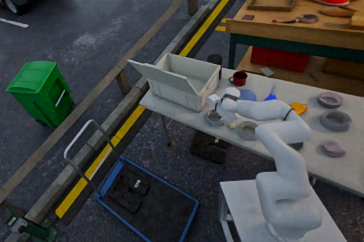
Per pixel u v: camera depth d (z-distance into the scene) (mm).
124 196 1894
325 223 967
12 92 2576
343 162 1102
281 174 827
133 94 2730
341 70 1820
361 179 1037
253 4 1998
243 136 1333
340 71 1830
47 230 2065
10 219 1661
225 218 1529
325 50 1549
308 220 787
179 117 1597
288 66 2022
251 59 2216
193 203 1702
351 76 1799
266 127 867
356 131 1169
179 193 1782
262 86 1533
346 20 1546
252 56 2187
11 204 2173
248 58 2301
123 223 1784
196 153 2053
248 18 1887
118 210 1857
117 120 2583
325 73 1908
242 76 1606
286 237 942
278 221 817
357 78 1780
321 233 951
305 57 1869
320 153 1160
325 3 1702
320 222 782
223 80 1679
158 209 1758
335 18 1590
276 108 920
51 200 2188
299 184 791
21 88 2480
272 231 1002
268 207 829
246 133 1317
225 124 1443
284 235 941
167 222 1678
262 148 1271
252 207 1092
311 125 1263
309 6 1754
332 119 1247
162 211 1739
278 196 813
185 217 1659
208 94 1565
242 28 1801
